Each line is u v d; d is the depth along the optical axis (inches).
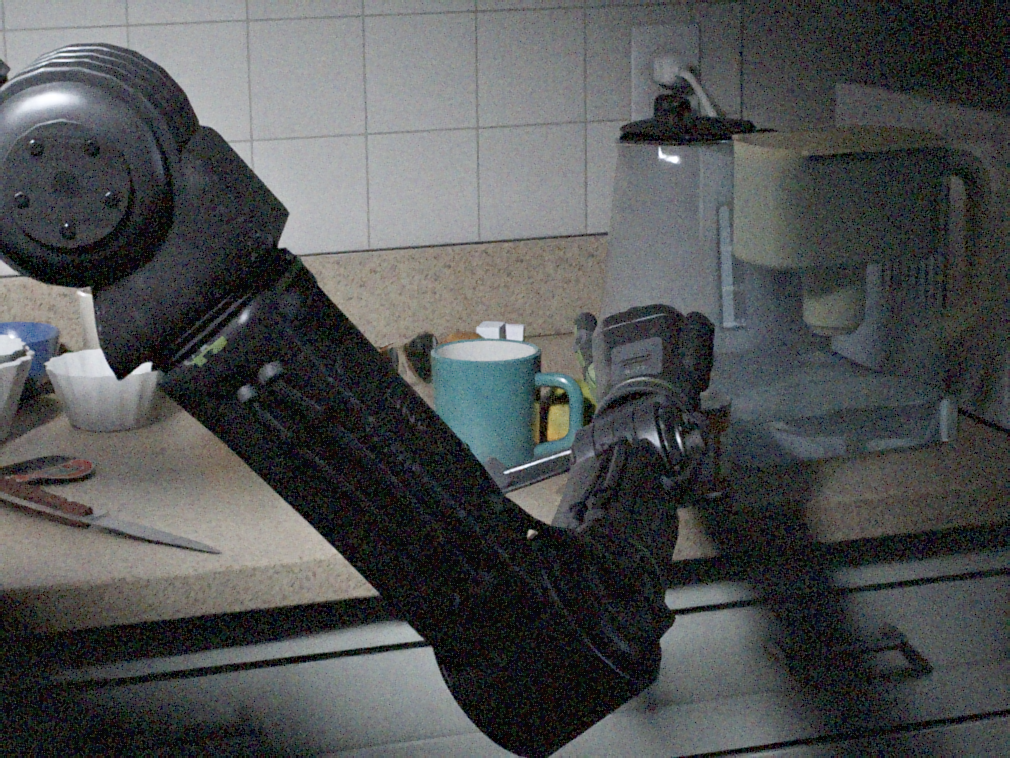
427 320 87.69
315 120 85.90
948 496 68.64
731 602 68.55
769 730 69.59
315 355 41.73
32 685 62.22
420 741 66.27
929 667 71.16
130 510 67.31
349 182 86.80
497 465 58.31
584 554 44.29
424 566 42.98
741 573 68.18
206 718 64.21
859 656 70.30
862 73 92.57
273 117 85.39
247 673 64.30
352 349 43.22
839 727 70.33
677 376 59.59
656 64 89.05
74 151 39.97
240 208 40.83
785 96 91.75
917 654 70.92
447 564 43.17
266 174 85.75
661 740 68.52
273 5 84.52
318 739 65.38
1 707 62.33
